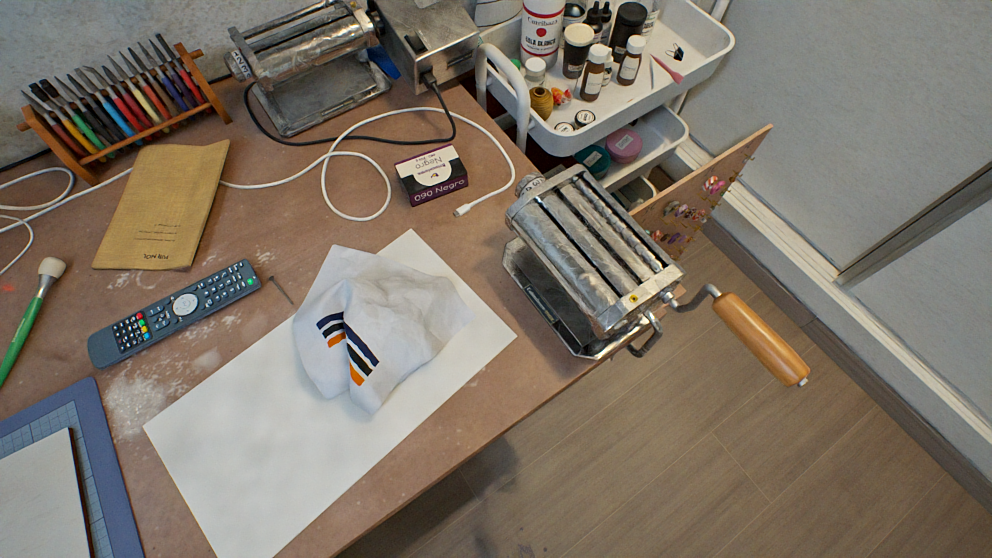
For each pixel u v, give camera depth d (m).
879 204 1.114
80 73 0.658
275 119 0.783
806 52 1.078
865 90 1.017
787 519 1.195
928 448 1.254
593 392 1.333
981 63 0.841
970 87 0.870
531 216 0.566
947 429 1.179
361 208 0.721
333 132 0.788
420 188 0.694
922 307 1.112
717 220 1.496
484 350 0.620
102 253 0.679
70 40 0.693
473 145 0.777
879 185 1.092
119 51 0.674
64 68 0.714
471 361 0.613
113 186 0.737
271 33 0.850
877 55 0.966
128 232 0.693
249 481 0.549
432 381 0.601
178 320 0.618
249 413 0.583
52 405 0.586
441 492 1.218
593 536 1.176
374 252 0.687
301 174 0.745
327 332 0.586
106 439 0.569
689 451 1.265
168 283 0.664
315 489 0.546
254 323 0.638
